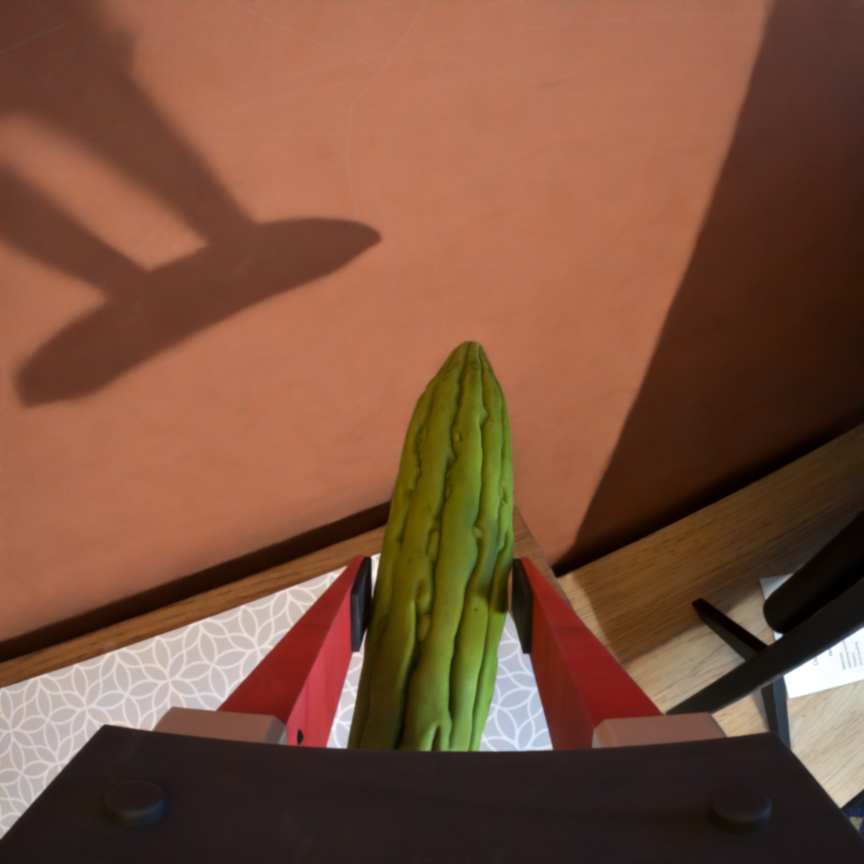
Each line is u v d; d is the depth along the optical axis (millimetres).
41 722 371
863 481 820
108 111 187
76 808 54
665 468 672
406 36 211
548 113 263
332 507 448
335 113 226
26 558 348
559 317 384
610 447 566
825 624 353
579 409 486
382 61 216
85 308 243
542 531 660
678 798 59
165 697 387
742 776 61
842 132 348
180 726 83
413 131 246
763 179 356
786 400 681
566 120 270
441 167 265
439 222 289
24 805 339
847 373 713
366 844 54
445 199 280
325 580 433
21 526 325
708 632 714
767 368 584
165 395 301
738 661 694
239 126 214
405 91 230
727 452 726
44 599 389
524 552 447
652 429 575
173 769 63
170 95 193
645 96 274
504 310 358
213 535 414
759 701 667
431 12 207
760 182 357
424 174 265
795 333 551
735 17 251
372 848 53
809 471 828
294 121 222
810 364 630
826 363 651
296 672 111
